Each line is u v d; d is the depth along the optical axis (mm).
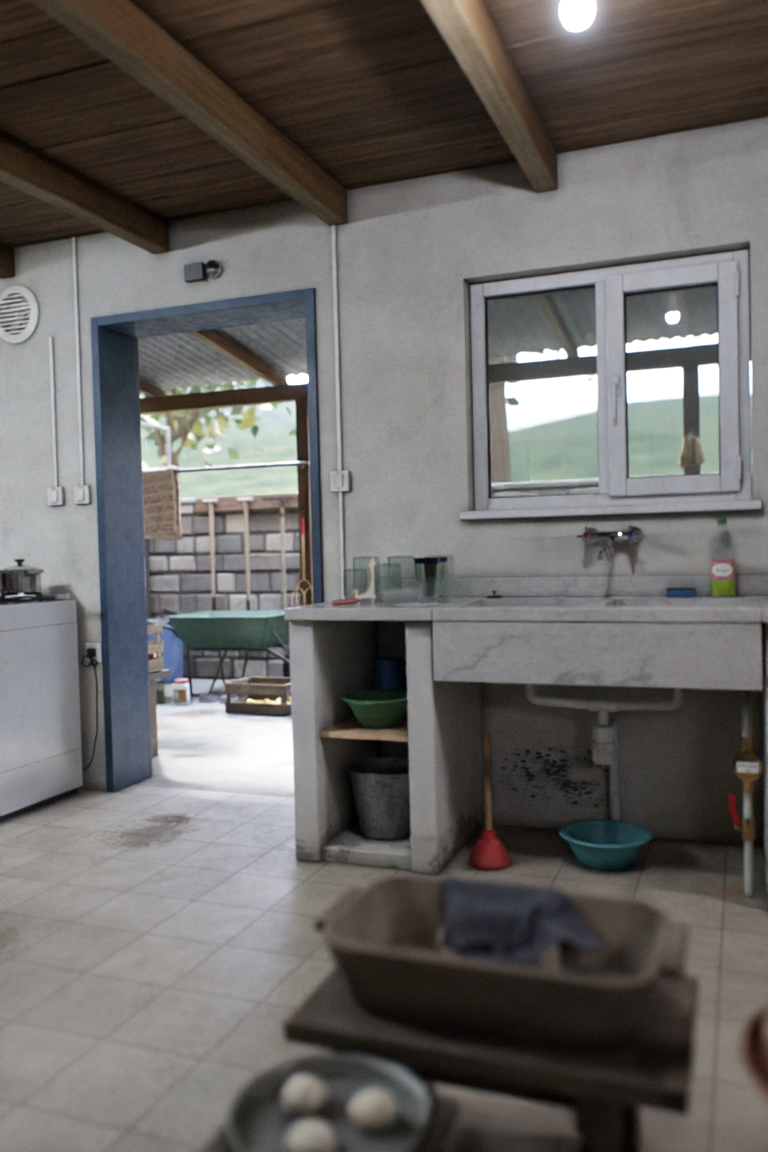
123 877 3023
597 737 3021
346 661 3348
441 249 3489
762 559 3133
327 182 3441
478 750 3436
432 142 3209
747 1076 1818
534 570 3411
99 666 4119
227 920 2649
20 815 3776
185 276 3852
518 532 3426
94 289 4051
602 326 3364
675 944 1437
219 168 3382
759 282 3104
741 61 2716
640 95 2907
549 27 2515
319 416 3694
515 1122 1691
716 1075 1824
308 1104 1300
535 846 3230
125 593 4197
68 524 4149
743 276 3190
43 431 4179
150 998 2197
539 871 2983
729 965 2293
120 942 2517
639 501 3341
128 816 3723
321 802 3136
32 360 4185
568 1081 1325
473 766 3371
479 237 3436
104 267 4029
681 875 2916
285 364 6078
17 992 2243
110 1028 2062
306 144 3201
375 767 3378
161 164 3336
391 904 1730
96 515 4094
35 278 4162
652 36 2568
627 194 3243
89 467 4097
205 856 3211
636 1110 1576
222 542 7552
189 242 3874
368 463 3627
